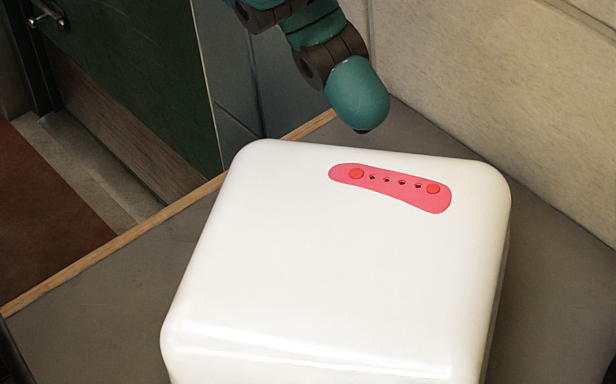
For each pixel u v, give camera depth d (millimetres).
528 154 973
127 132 2255
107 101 2259
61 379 886
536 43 885
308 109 1277
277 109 1344
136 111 2146
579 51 847
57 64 2417
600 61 833
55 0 2206
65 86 2453
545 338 874
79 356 901
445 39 985
